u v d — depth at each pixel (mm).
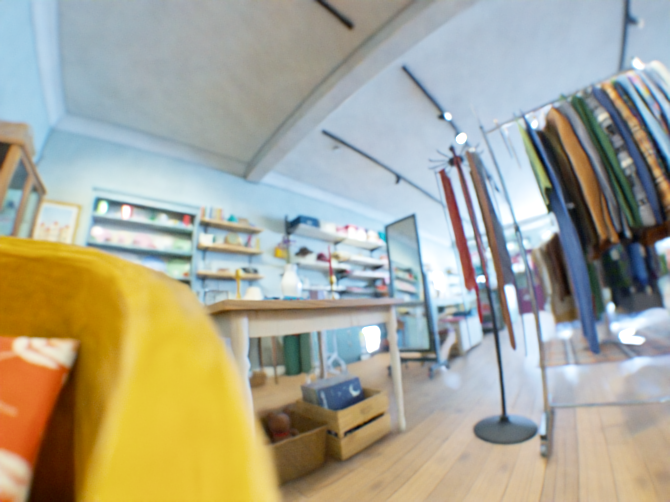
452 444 945
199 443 77
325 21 1543
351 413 1041
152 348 114
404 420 1309
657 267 1407
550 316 5089
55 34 979
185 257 2522
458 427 1097
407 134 2996
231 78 1937
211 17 1353
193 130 2470
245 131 2656
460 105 2495
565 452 644
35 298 193
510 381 1595
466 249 1259
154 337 123
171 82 1813
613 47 1421
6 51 662
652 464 385
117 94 1737
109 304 187
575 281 940
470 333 3172
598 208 660
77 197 1824
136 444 66
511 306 5550
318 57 1866
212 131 2552
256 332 788
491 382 1678
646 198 533
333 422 1006
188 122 2339
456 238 1298
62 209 1698
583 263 704
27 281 192
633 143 548
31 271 198
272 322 839
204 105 2171
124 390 90
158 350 116
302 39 1678
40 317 188
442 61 1937
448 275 7684
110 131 2073
